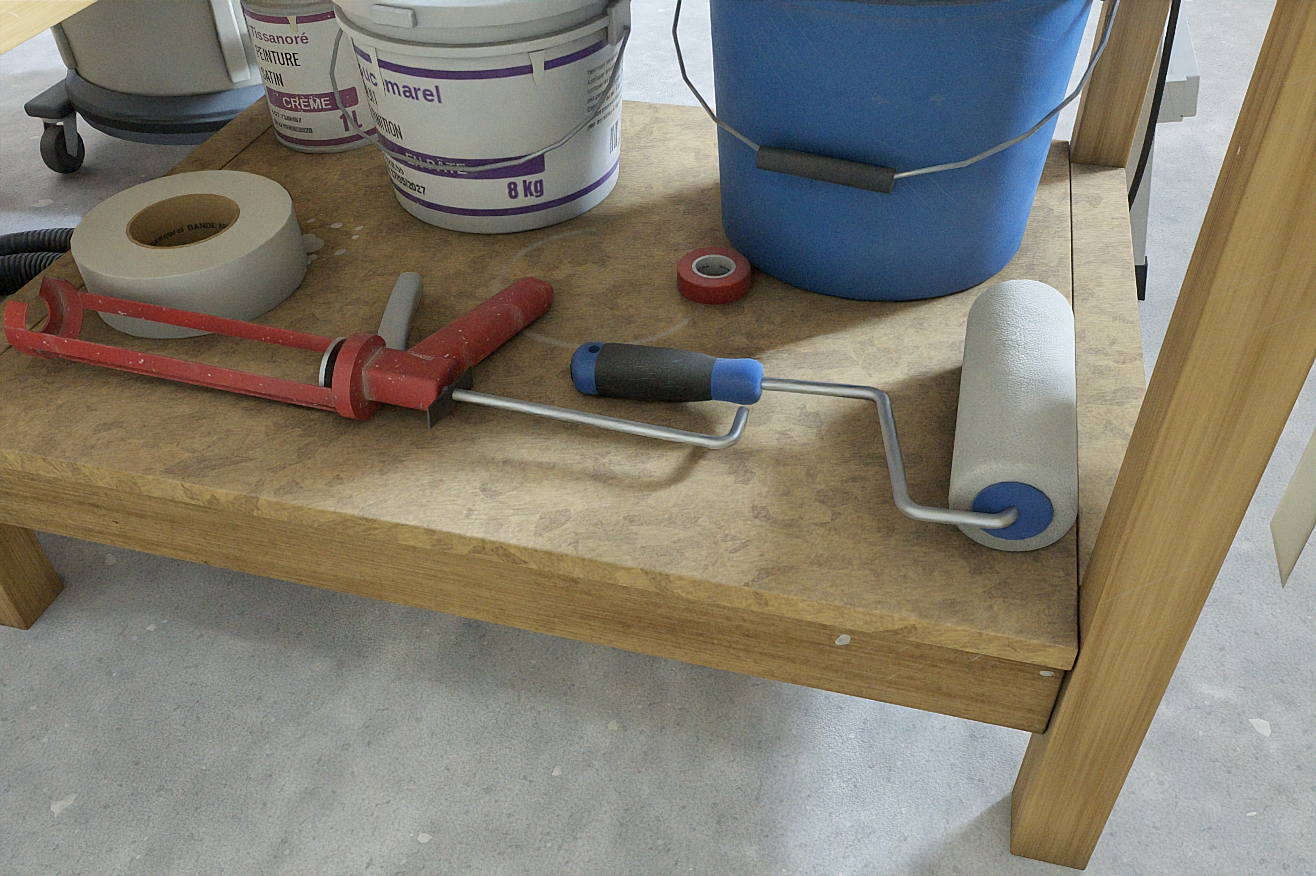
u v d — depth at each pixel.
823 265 0.788
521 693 0.791
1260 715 0.761
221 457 0.690
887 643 0.610
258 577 0.883
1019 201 0.780
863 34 0.664
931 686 0.623
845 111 0.702
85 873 0.697
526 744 0.759
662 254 0.857
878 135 0.707
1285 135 0.376
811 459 0.674
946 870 0.683
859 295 0.796
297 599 0.864
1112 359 0.742
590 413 0.676
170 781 0.745
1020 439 0.584
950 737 0.755
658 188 0.936
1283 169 0.384
